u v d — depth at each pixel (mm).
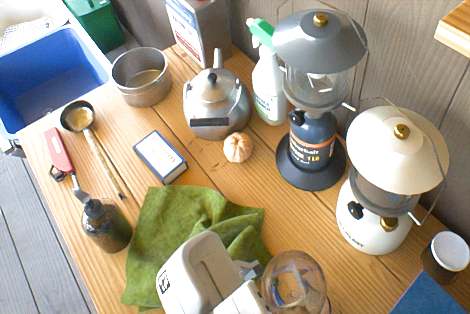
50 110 1412
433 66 647
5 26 1704
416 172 578
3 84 1400
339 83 733
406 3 627
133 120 1015
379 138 600
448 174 750
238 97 908
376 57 748
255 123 995
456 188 752
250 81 1094
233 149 884
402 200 678
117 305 724
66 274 1503
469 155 682
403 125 596
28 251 1568
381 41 715
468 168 700
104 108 1046
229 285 421
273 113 944
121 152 950
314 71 602
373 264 756
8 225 1644
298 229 808
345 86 728
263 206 844
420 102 714
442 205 813
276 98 904
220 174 900
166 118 1016
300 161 856
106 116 1027
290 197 856
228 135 951
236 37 1214
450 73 627
